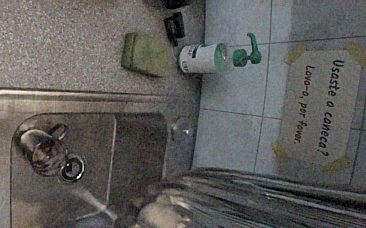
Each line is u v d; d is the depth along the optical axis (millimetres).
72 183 598
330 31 317
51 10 343
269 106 405
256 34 424
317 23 332
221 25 491
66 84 369
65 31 358
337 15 308
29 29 331
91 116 604
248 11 436
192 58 449
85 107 387
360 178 283
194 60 446
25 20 327
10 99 327
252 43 355
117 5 399
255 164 425
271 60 401
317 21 332
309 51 344
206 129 530
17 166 524
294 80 365
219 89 501
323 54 326
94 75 392
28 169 538
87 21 374
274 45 395
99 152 629
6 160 334
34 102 345
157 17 449
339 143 307
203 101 538
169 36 461
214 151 509
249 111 440
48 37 346
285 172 376
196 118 550
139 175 569
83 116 592
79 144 596
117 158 638
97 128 617
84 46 377
